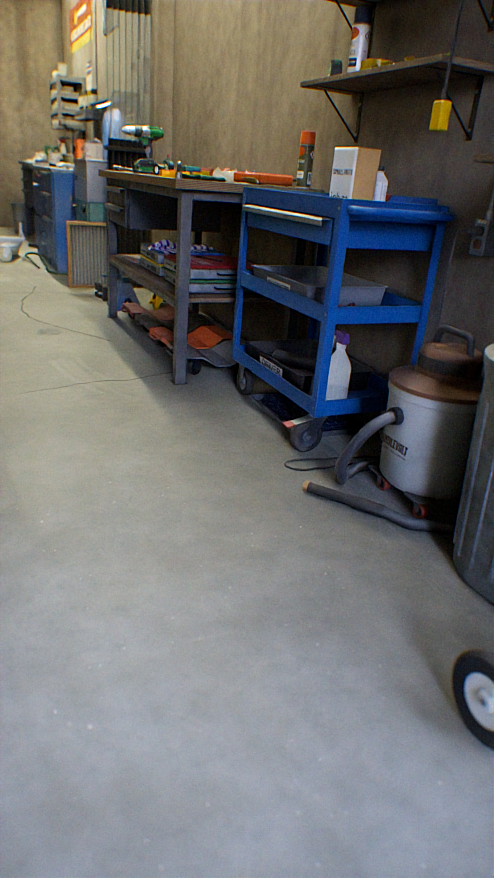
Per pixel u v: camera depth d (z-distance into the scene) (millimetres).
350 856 911
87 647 1263
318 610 1430
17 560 1517
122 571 1509
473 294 2025
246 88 3375
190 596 1441
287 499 1915
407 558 1661
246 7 3282
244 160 3486
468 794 1021
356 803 990
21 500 1785
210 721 1116
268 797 988
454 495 1844
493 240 1906
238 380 2819
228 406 2645
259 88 3238
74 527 1675
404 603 1479
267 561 1597
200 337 3451
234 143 3584
